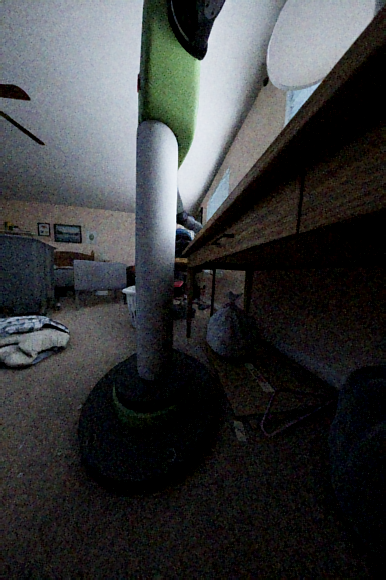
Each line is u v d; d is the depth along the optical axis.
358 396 0.278
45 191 2.660
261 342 1.026
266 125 1.033
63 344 0.778
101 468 0.284
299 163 0.170
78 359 0.729
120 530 0.231
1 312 1.069
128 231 3.642
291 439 0.389
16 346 0.659
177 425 0.385
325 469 0.321
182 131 0.379
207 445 0.372
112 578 0.188
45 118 1.348
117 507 0.257
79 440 0.333
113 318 1.448
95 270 1.755
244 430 0.414
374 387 0.256
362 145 0.115
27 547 0.206
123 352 0.825
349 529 0.234
